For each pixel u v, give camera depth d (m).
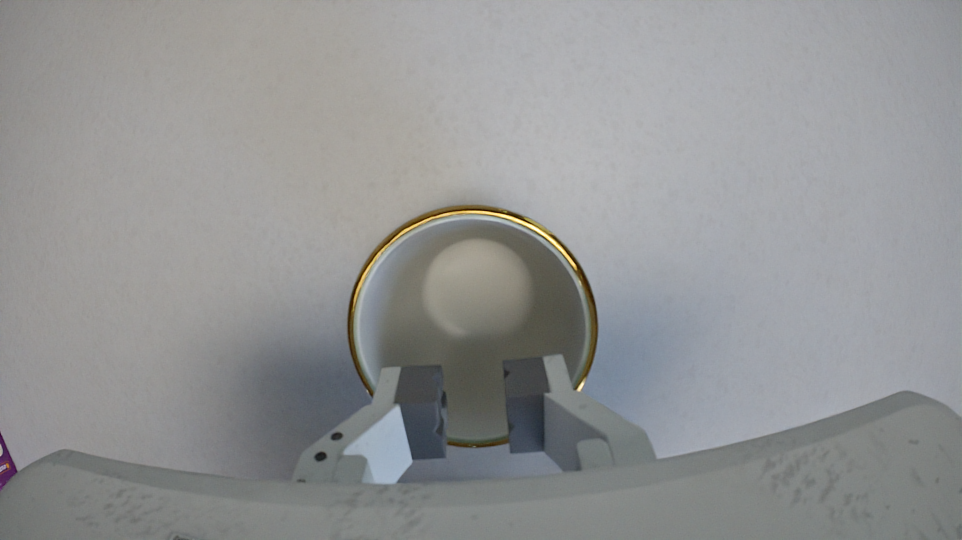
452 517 0.059
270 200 0.191
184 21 0.181
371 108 0.184
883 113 0.171
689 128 0.180
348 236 0.192
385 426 0.095
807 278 0.186
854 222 0.181
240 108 0.186
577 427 0.089
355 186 0.189
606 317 0.192
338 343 0.199
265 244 0.194
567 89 0.180
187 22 0.181
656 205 0.185
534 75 0.180
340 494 0.064
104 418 0.214
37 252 0.202
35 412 0.219
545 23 0.176
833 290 0.186
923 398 0.058
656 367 0.195
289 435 0.207
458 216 0.122
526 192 0.187
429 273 0.185
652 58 0.176
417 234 0.131
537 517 0.058
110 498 0.058
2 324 0.212
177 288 0.199
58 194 0.196
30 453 0.227
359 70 0.182
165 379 0.207
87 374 0.210
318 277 0.195
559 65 0.179
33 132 0.191
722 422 0.197
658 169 0.183
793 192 0.181
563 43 0.177
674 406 0.197
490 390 0.158
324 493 0.065
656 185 0.184
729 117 0.178
